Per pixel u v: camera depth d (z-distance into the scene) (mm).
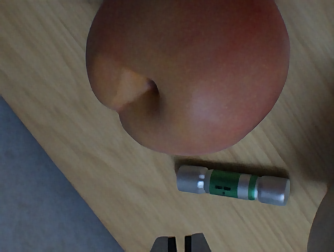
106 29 365
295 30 408
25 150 507
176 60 345
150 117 366
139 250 511
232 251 490
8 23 454
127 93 368
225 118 354
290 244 475
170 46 346
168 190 481
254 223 475
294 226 468
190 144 362
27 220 490
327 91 420
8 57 466
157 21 349
